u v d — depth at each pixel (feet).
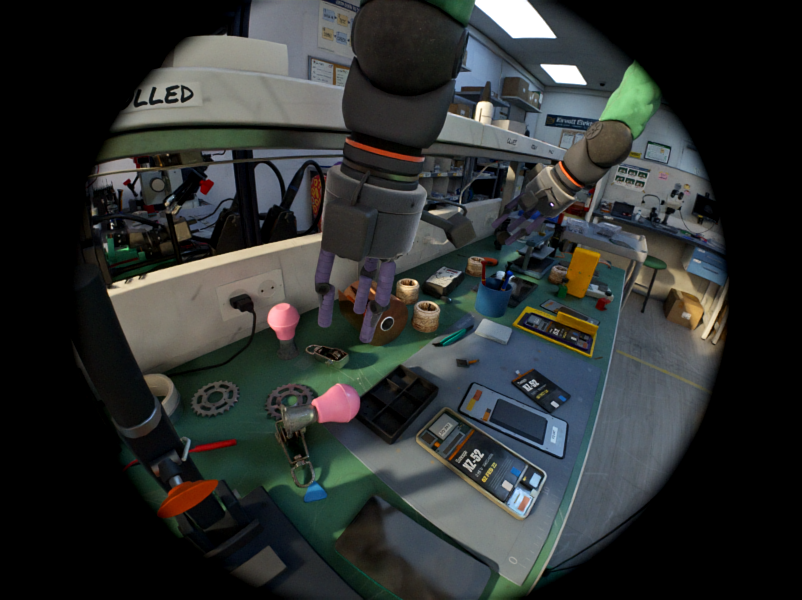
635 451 3.810
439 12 0.483
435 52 0.523
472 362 1.709
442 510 0.981
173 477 0.440
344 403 1.174
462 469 1.114
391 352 1.770
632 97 1.181
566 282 2.609
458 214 0.920
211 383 1.415
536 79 16.026
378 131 0.626
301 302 2.007
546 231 3.348
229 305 1.586
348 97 0.626
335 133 0.875
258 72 0.613
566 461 1.172
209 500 0.650
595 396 1.542
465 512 0.977
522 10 7.809
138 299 1.216
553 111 17.756
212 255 2.762
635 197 8.390
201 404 1.276
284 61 0.681
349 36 6.737
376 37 0.514
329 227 0.637
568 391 1.561
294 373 1.546
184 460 0.476
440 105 0.611
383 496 1.021
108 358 0.323
